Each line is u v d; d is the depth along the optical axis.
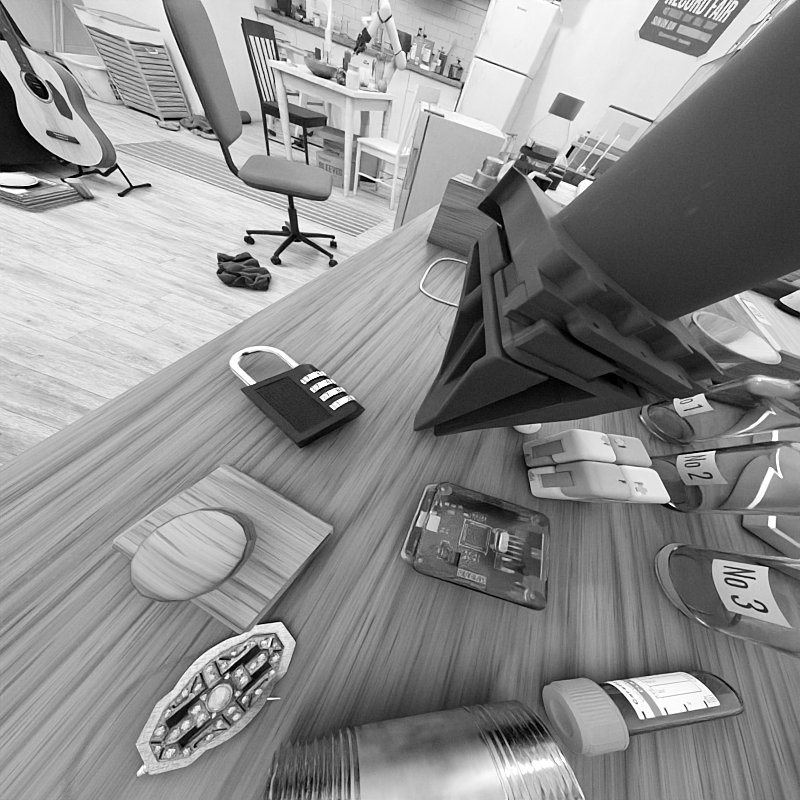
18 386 0.885
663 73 1.653
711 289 0.059
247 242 1.657
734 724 0.098
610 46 2.432
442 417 0.109
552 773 0.063
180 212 1.702
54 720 0.067
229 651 0.078
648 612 0.114
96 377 0.960
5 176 1.392
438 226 0.268
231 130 1.125
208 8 2.348
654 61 1.627
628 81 1.719
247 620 0.075
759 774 0.091
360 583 0.098
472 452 0.142
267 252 1.654
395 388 0.156
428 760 0.063
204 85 0.943
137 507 0.097
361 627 0.091
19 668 0.071
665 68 1.636
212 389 0.130
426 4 2.555
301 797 0.055
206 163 2.204
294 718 0.076
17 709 0.067
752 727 0.098
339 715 0.078
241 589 0.079
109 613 0.080
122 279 1.262
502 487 0.134
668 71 1.641
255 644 0.080
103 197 1.614
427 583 0.103
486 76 2.500
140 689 0.073
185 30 0.836
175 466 0.107
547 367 0.065
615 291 0.056
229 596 0.077
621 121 1.652
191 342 1.138
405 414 0.147
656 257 0.056
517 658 0.095
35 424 0.831
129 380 0.980
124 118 2.389
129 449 0.107
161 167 2.001
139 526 0.082
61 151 1.487
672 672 0.103
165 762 0.065
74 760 0.065
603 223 0.059
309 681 0.081
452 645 0.093
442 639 0.094
